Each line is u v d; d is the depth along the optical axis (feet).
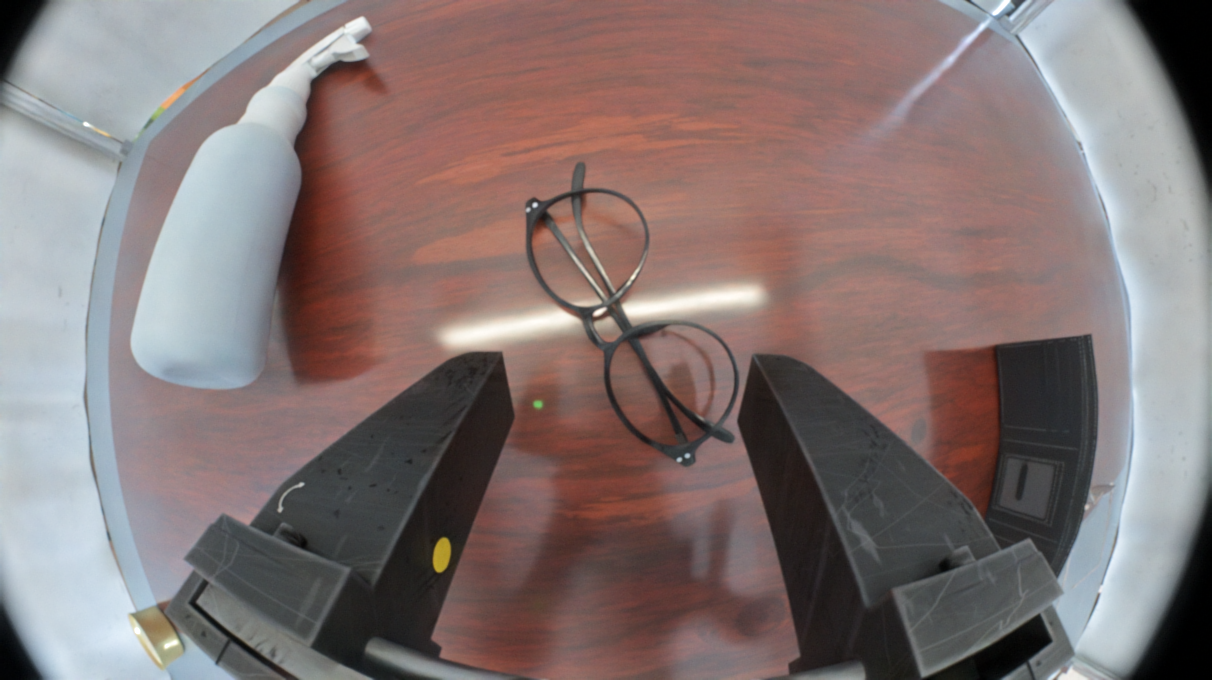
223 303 0.341
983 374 0.474
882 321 0.500
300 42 0.645
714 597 0.477
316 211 0.572
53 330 0.461
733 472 0.495
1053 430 0.312
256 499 0.530
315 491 0.179
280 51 0.650
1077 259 0.463
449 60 0.588
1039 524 0.290
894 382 0.489
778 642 0.458
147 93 0.620
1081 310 0.451
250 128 0.391
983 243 0.496
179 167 0.643
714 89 0.551
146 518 0.547
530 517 0.504
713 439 0.501
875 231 0.513
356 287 0.551
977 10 0.564
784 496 0.216
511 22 0.591
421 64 0.592
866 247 0.512
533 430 0.515
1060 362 0.303
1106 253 0.445
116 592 0.472
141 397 0.578
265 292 0.430
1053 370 0.320
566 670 0.475
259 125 0.414
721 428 0.489
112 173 0.693
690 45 0.563
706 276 0.522
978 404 0.470
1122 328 0.413
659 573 0.486
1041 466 0.327
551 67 0.571
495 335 0.530
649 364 0.496
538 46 0.578
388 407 0.259
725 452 0.498
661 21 0.573
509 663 0.480
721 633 0.468
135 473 0.562
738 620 0.469
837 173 0.525
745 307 0.515
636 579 0.487
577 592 0.489
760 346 0.509
